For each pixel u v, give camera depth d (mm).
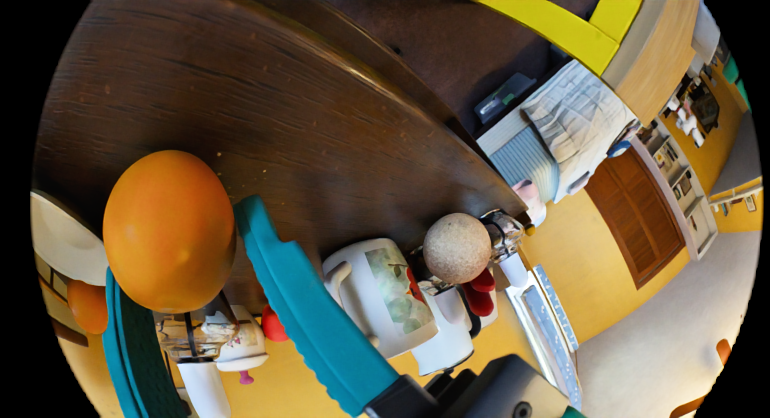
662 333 778
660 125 1417
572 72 770
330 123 77
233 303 209
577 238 2358
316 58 54
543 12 105
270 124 65
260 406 234
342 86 66
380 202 144
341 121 78
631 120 942
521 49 950
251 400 231
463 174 158
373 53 338
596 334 1882
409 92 447
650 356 711
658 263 1469
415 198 160
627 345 1162
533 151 966
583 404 924
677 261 1213
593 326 1948
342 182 110
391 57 358
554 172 1064
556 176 1176
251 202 62
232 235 53
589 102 724
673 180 1374
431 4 635
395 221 181
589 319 2017
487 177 182
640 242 1739
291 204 107
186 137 50
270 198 96
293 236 135
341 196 120
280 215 110
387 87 75
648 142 1611
